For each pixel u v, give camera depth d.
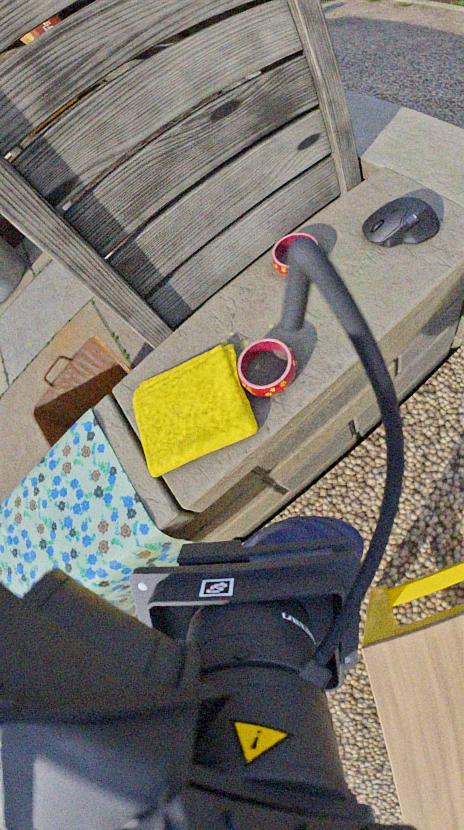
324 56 0.403
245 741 0.071
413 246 0.514
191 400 0.536
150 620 0.141
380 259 0.525
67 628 0.072
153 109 0.378
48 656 0.057
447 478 0.800
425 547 0.767
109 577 0.516
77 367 1.152
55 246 0.433
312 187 0.633
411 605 0.733
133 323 0.616
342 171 0.619
